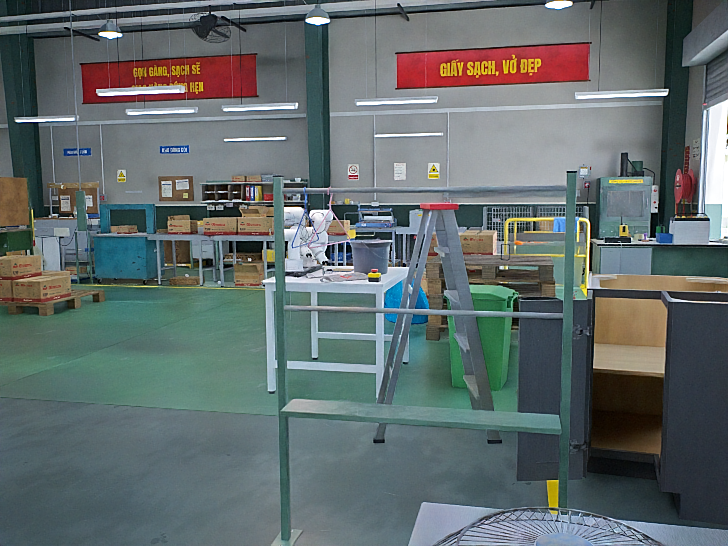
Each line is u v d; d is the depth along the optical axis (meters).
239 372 5.086
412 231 11.053
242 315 7.535
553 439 2.823
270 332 4.470
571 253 2.229
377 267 4.730
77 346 6.023
